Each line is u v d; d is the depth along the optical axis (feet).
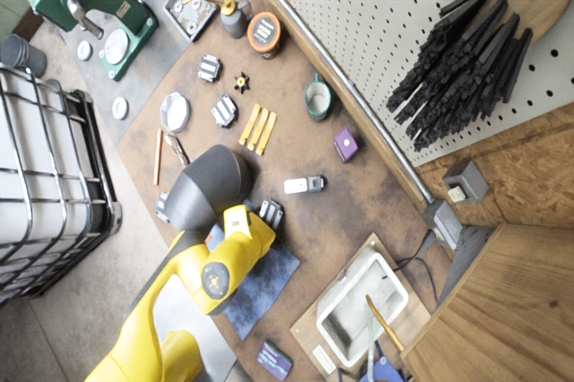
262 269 2.947
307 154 2.975
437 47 0.590
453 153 1.620
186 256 1.990
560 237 1.018
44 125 4.729
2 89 4.108
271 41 2.798
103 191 5.975
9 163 3.896
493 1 0.546
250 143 2.996
